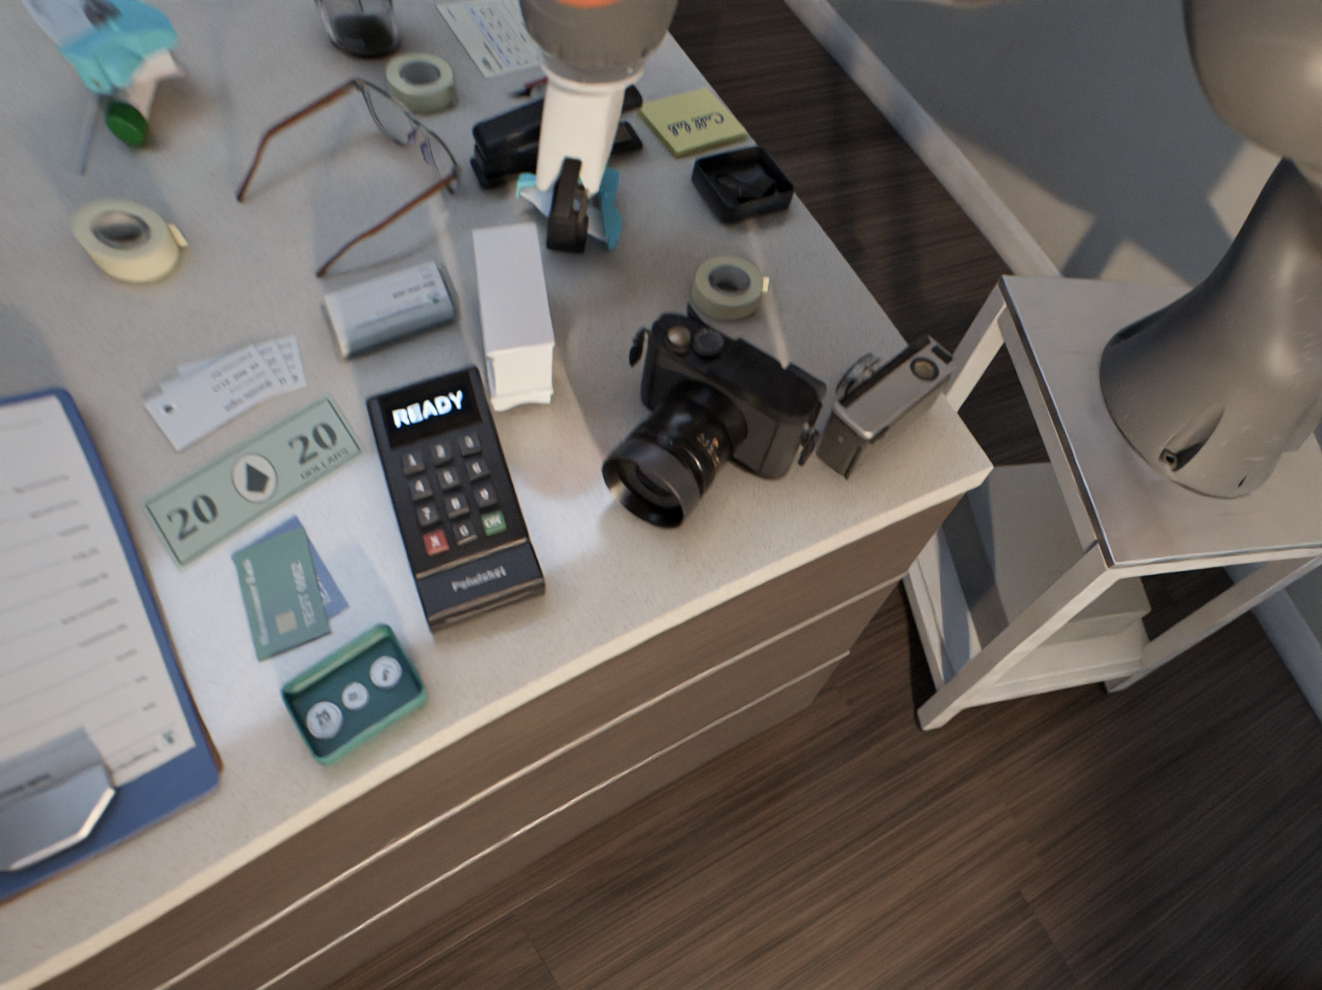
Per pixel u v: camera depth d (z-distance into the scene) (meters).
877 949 1.400
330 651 0.551
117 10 0.542
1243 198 1.345
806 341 0.732
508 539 0.581
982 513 1.341
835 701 1.467
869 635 1.513
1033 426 1.732
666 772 1.176
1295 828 1.726
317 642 0.549
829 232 1.686
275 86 0.615
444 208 0.645
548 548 0.620
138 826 0.476
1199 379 0.917
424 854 0.817
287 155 0.606
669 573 0.647
